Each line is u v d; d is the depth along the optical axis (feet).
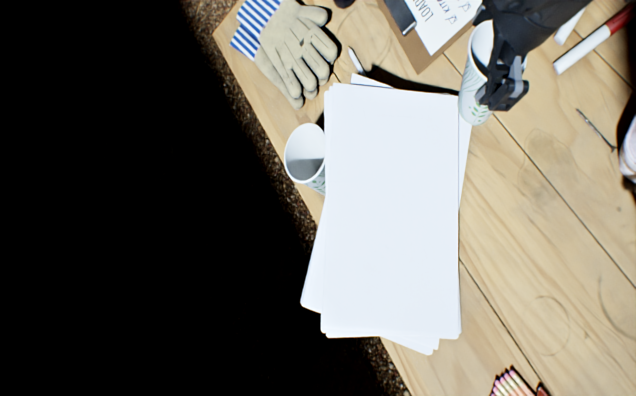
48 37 8.517
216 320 5.821
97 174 7.215
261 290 5.665
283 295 5.538
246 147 6.223
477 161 2.486
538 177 2.350
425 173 2.407
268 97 3.112
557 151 2.342
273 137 3.026
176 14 7.323
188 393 5.746
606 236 2.175
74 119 7.726
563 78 2.408
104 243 6.842
